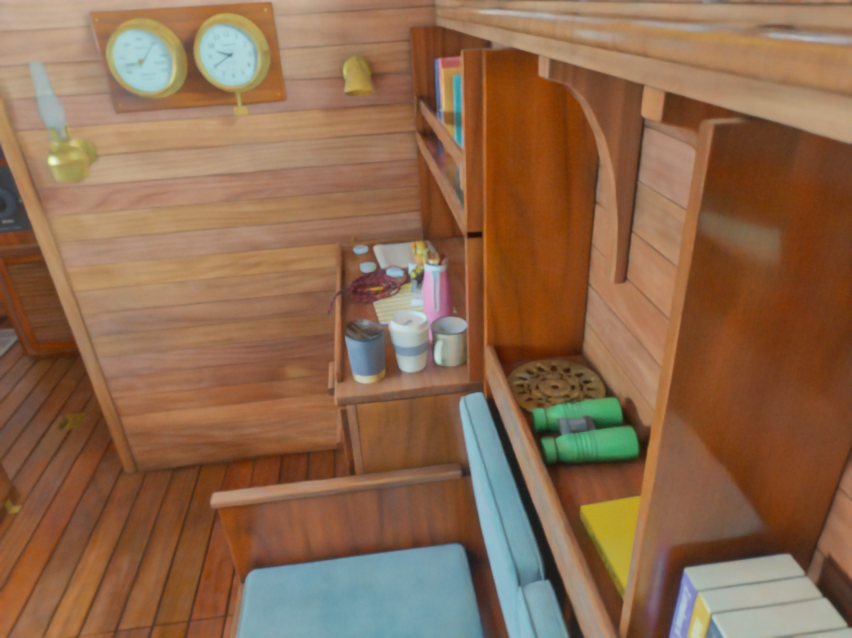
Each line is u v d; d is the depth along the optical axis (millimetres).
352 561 1457
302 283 2131
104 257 2003
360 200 2017
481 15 928
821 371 515
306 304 2171
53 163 1699
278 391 2329
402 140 1942
